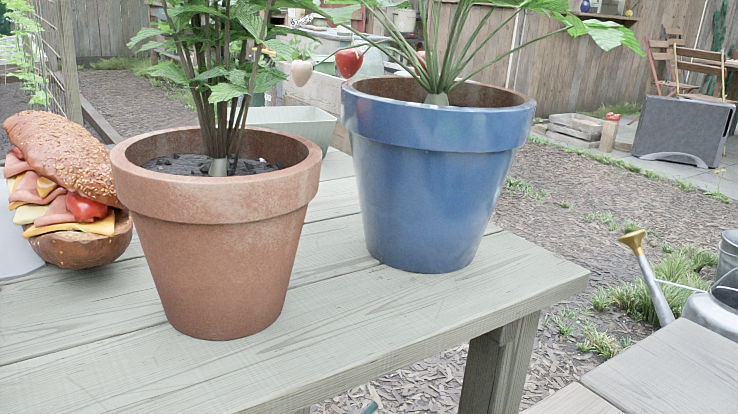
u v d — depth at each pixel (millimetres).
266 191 295
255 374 318
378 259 464
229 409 290
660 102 3938
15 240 449
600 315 1927
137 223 316
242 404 294
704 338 383
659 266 2237
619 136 4818
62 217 377
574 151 4170
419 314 391
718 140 3897
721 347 374
